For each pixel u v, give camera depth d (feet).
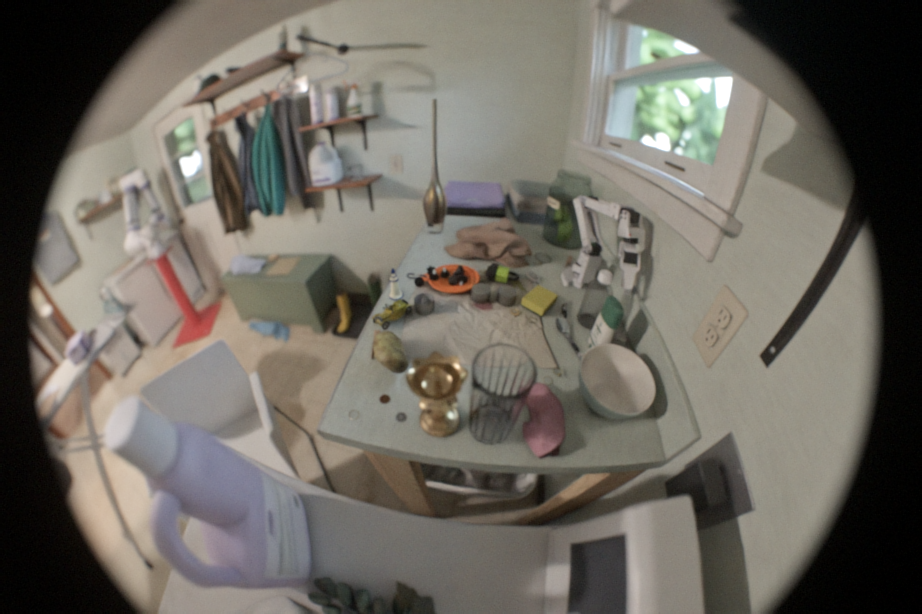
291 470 2.258
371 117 3.544
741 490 0.545
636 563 0.447
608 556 0.554
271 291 5.345
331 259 6.036
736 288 0.793
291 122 3.530
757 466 0.515
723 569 0.439
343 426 1.302
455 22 2.487
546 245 2.872
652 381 1.249
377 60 3.017
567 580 0.653
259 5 1.442
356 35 2.644
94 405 3.125
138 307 4.414
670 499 0.549
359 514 0.971
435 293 2.151
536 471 1.217
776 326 0.551
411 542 0.897
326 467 3.745
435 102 2.024
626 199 1.934
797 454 0.347
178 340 5.518
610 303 1.484
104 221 3.214
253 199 4.423
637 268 1.528
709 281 0.993
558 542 0.830
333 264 6.130
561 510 2.130
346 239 5.626
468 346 1.745
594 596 0.497
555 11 2.097
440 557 0.852
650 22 0.259
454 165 4.326
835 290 0.272
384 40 2.746
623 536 0.546
